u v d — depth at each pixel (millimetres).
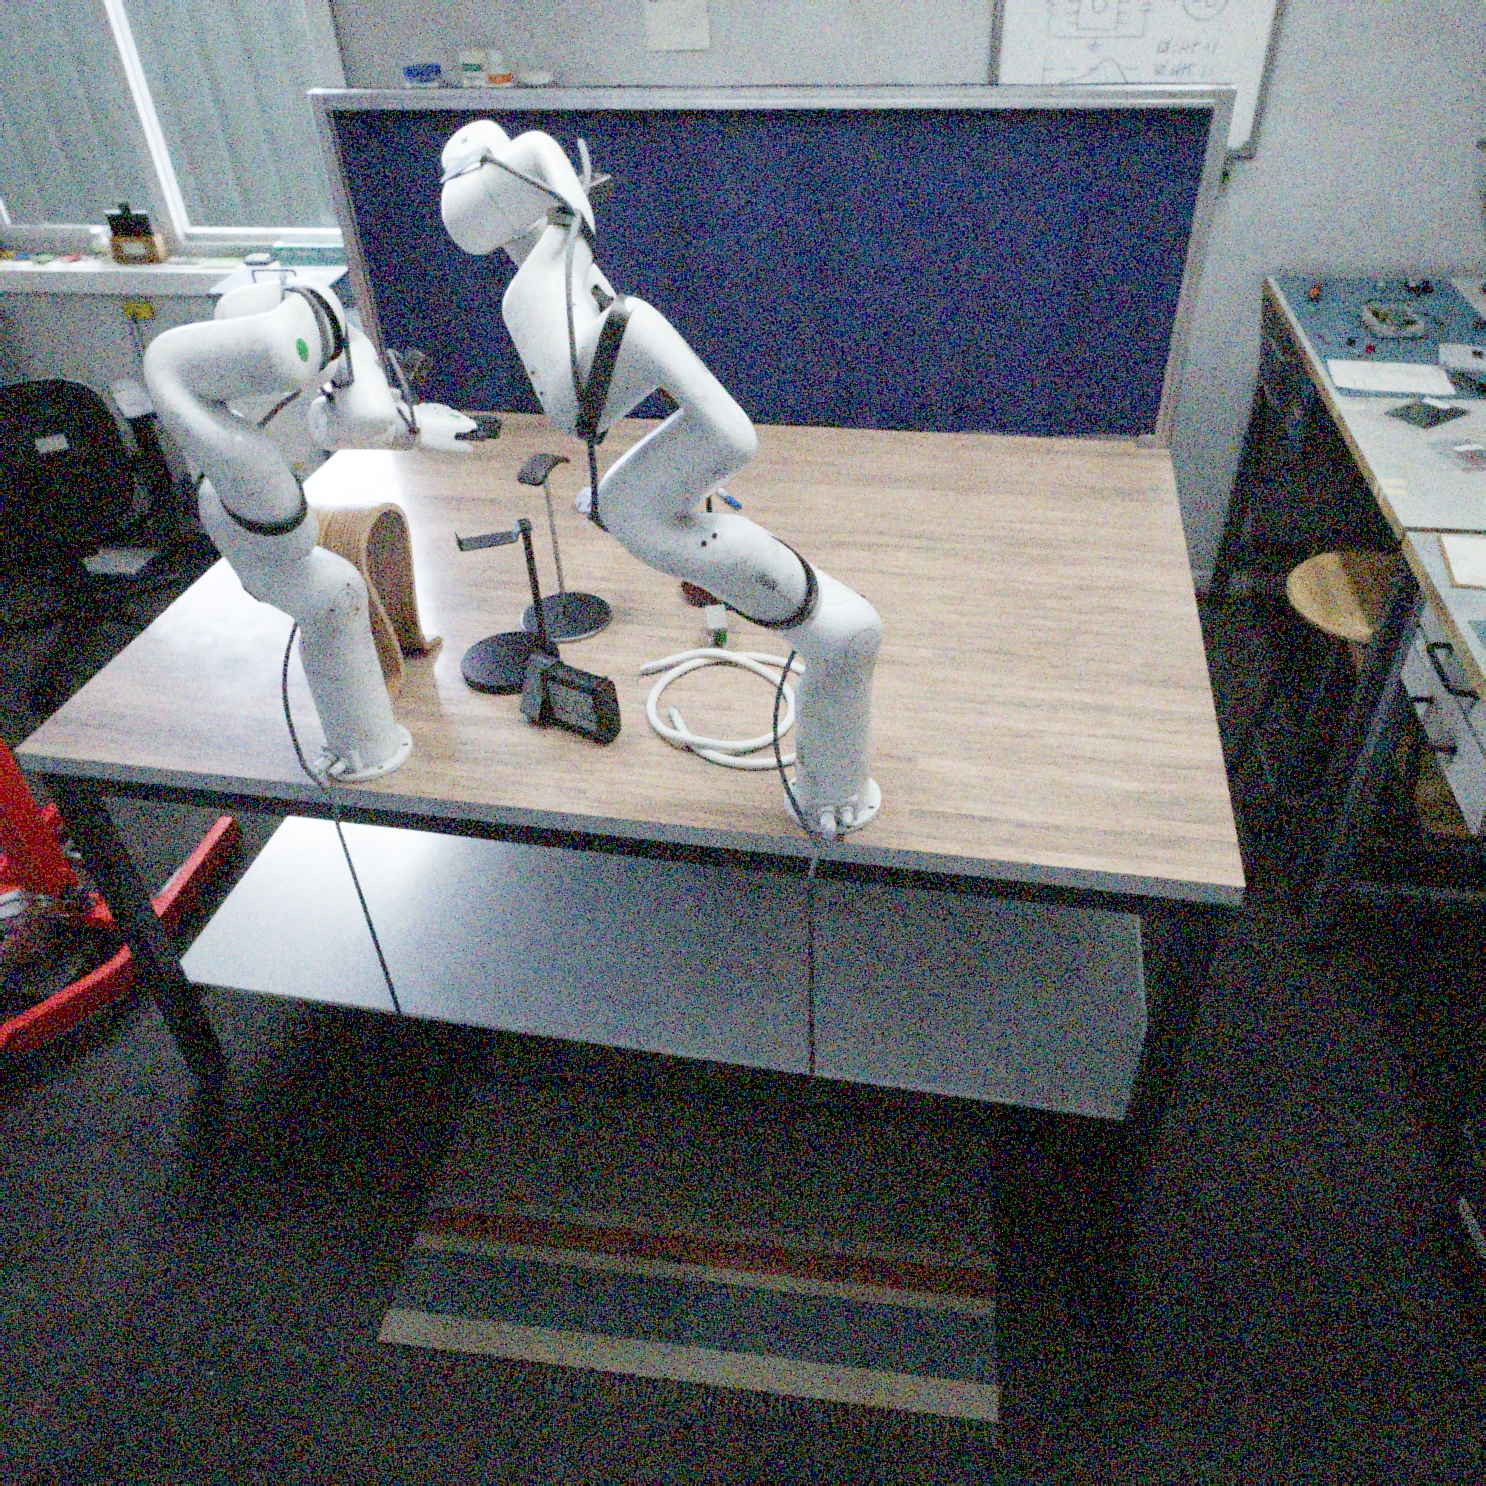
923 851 1485
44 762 1720
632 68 2836
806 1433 1684
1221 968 2317
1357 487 3153
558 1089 2151
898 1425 1688
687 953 2089
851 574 2023
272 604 1525
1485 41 2530
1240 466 3099
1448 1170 1964
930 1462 1649
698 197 2283
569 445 2482
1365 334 2526
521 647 1851
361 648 1549
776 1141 2050
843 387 2462
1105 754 1619
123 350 3521
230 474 1337
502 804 1585
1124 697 1719
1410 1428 1659
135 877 1919
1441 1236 1843
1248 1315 1790
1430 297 2689
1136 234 2183
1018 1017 1953
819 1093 2123
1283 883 2490
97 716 1780
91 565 3764
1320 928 2299
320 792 1641
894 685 1764
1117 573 1992
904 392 2447
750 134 2204
